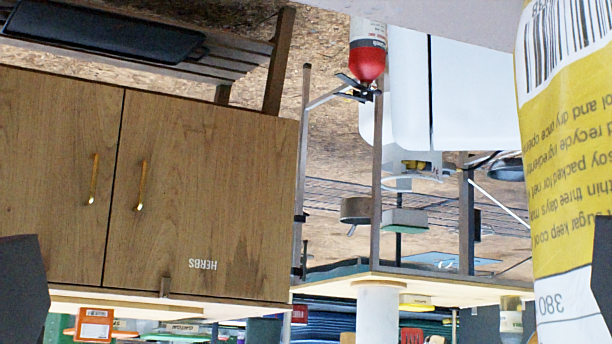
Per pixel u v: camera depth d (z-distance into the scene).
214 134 2.197
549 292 0.330
